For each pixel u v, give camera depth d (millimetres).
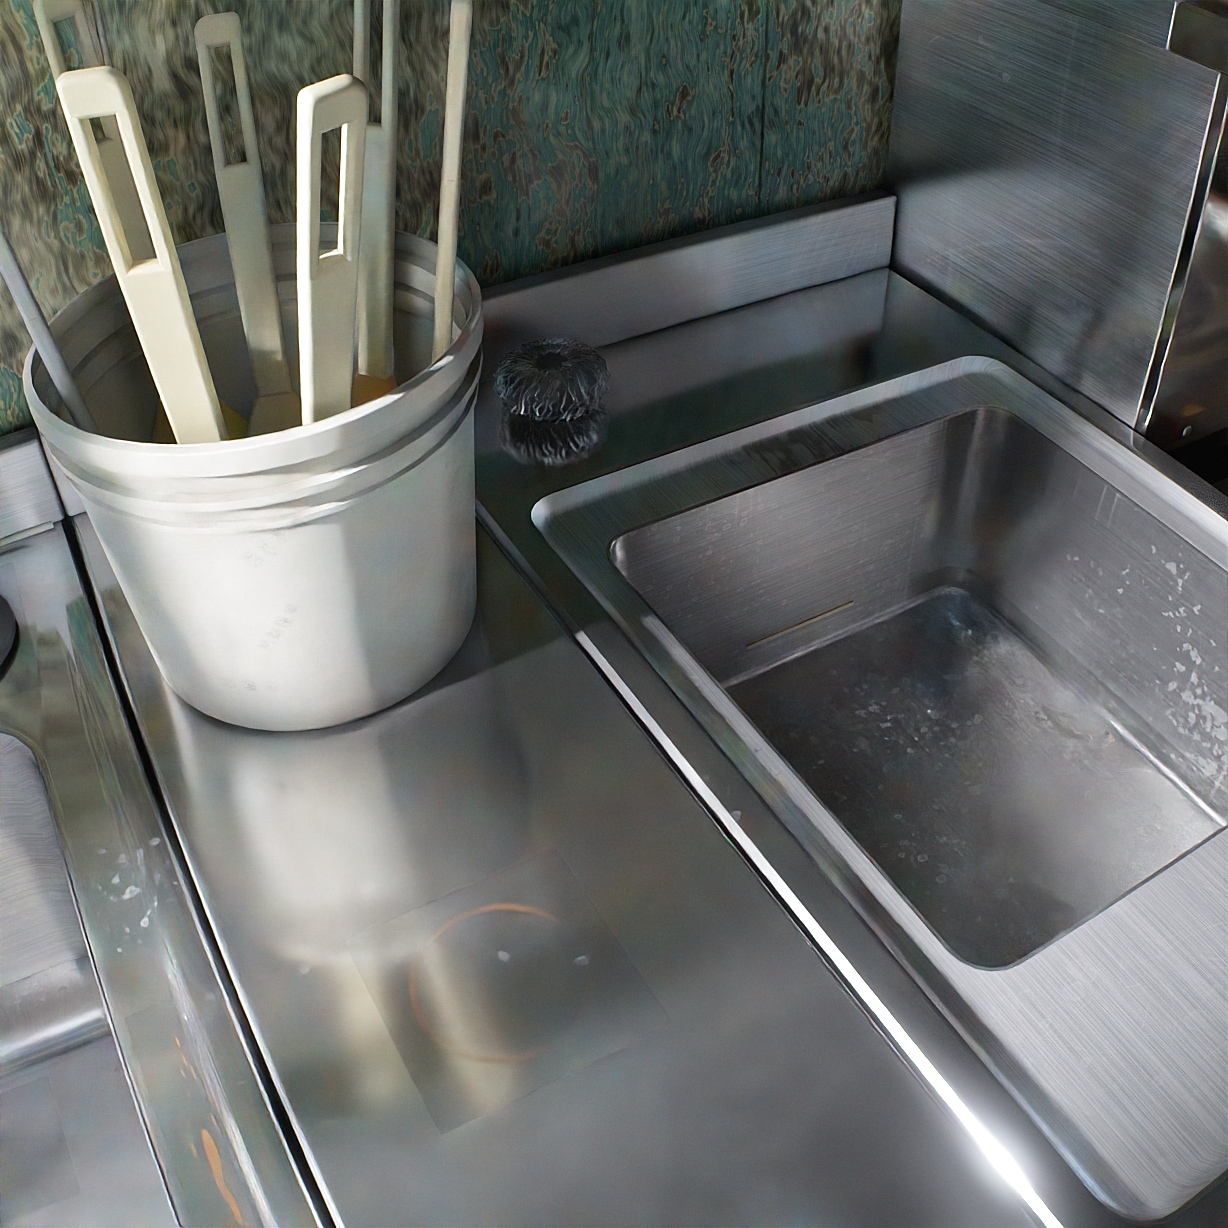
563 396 764
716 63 790
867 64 848
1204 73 622
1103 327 767
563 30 724
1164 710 760
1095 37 680
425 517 543
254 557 505
